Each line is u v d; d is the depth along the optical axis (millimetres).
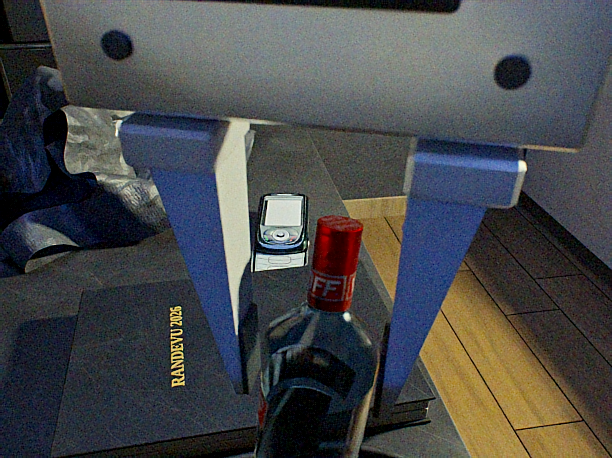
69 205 517
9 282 477
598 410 1294
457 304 1627
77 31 115
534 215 2063
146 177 639
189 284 435
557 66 99
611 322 1559
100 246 525
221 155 136
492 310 1604
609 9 92
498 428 1250
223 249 152
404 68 105
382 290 467
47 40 777
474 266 1793
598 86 99
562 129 105
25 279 480
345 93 110
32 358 399
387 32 102
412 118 110
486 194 120
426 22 99
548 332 1524
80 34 115
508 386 1357
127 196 496
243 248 168
